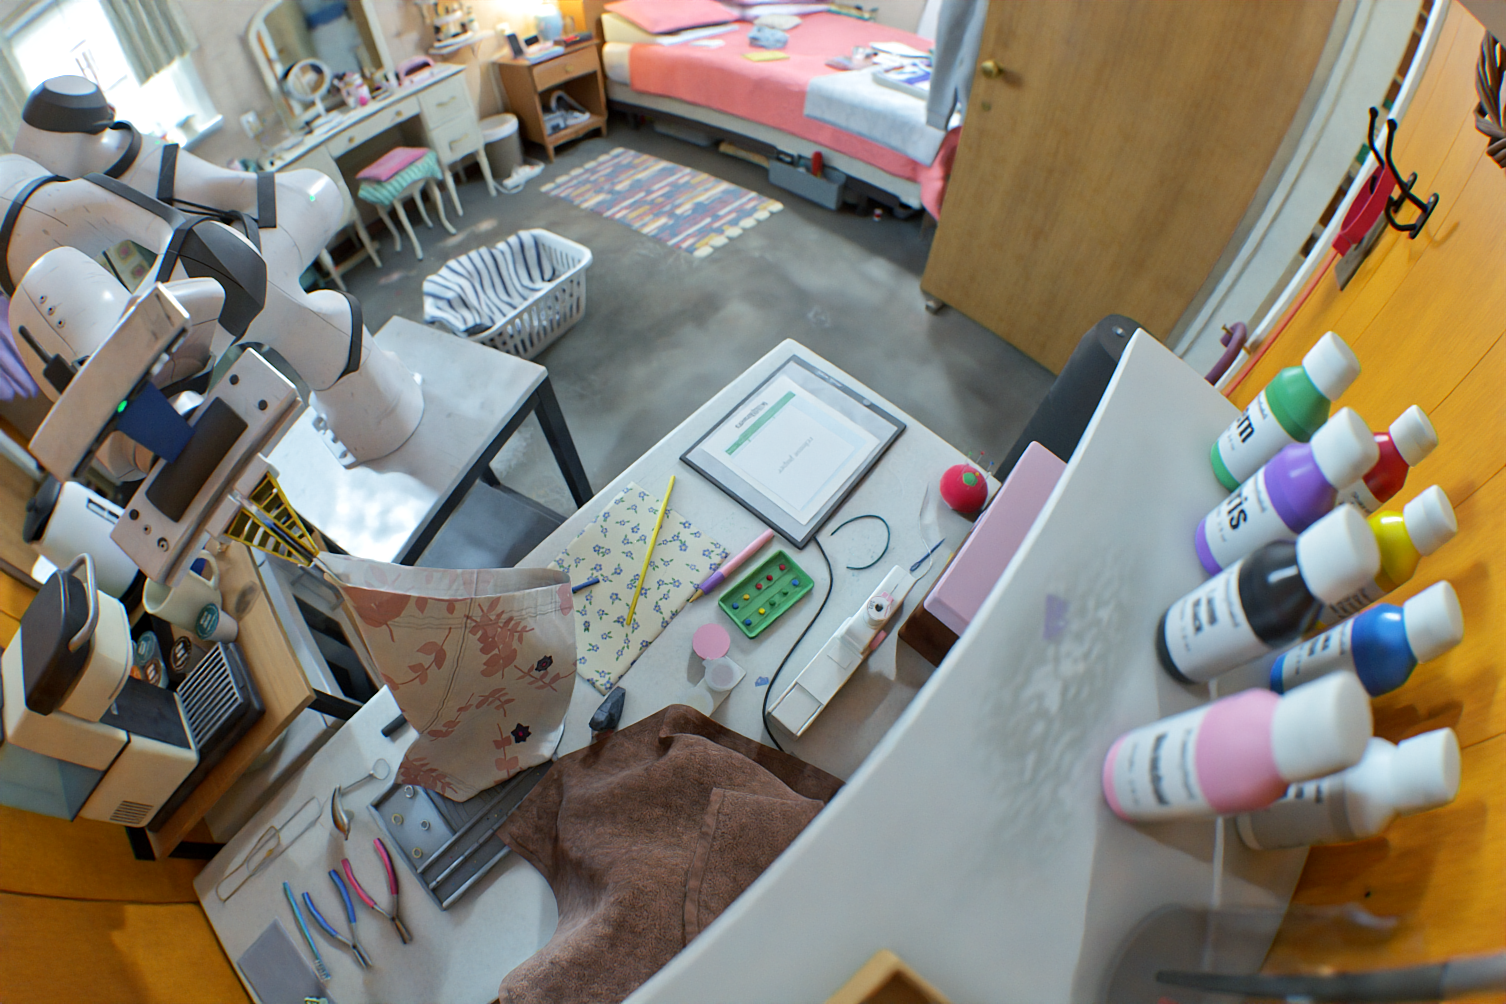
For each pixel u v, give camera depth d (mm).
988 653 179
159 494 207
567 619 548
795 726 523
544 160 2648
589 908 397
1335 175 530
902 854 151
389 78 1771
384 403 685
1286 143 602
